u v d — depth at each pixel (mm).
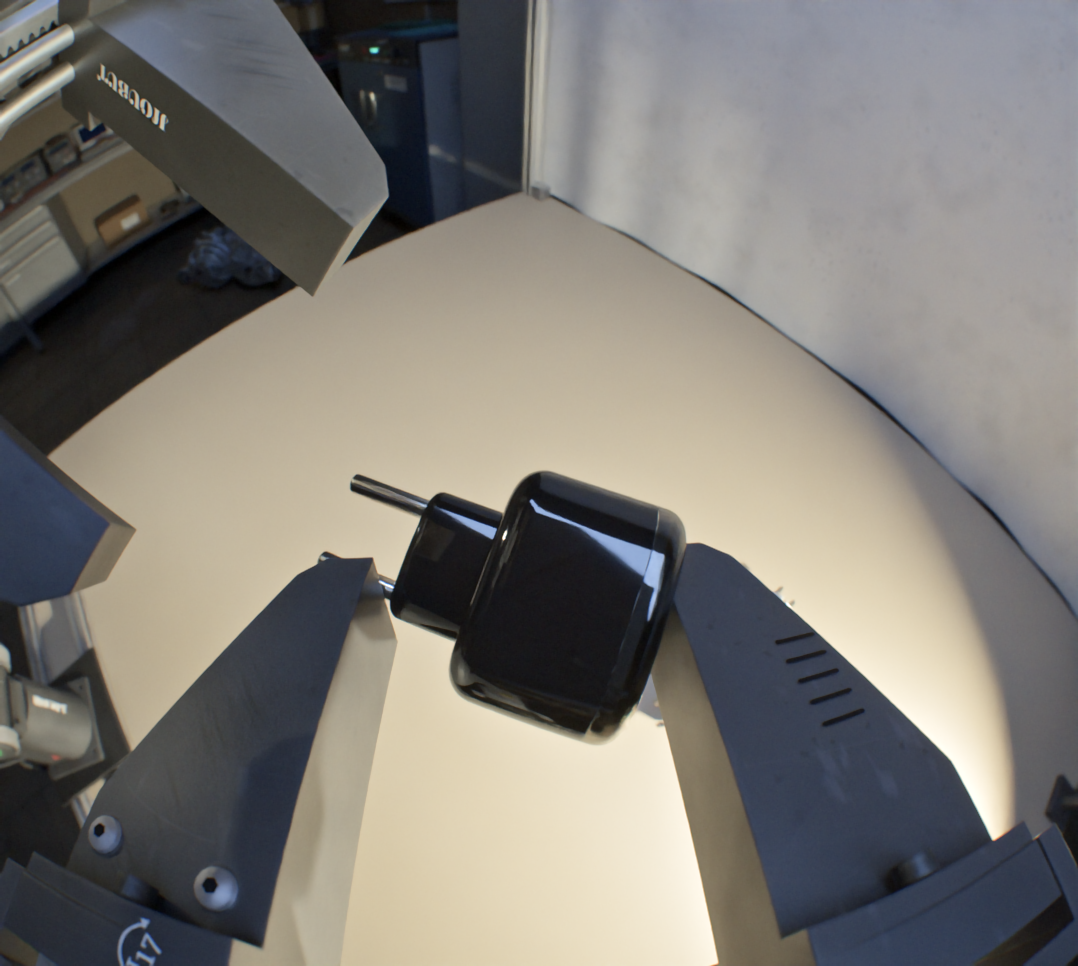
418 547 96
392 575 449
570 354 614
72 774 280
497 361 604
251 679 65
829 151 440
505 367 598
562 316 656
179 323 1771
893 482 525
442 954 266
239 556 450
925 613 429
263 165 59
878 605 437
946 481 530
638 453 534
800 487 516
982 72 230
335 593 83
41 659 349
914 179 379
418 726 376
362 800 69
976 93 252
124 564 433
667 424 558
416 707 384
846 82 361
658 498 503
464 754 365
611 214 787
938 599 437
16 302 1452
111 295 1951
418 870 308
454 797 344
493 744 370
